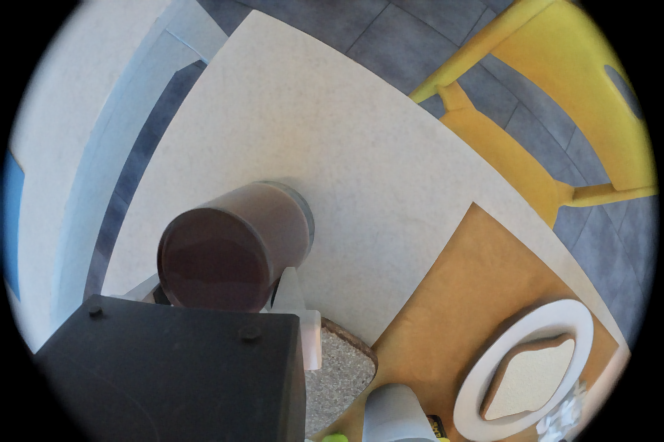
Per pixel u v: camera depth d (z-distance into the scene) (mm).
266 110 230
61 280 299
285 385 61
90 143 247
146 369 59
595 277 983
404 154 230
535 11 215
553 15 204
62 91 231
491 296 243
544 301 241
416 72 916
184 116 232
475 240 237
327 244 242
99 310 77
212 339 76
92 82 229
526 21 242
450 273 241
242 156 235
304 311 108
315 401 234
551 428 239
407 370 256
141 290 120
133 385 53
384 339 252
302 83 225
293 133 231
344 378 231
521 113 912
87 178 278
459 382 257
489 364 235
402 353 254
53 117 236
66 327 65
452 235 237
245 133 233
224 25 912
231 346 74
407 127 227
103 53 224
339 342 226
